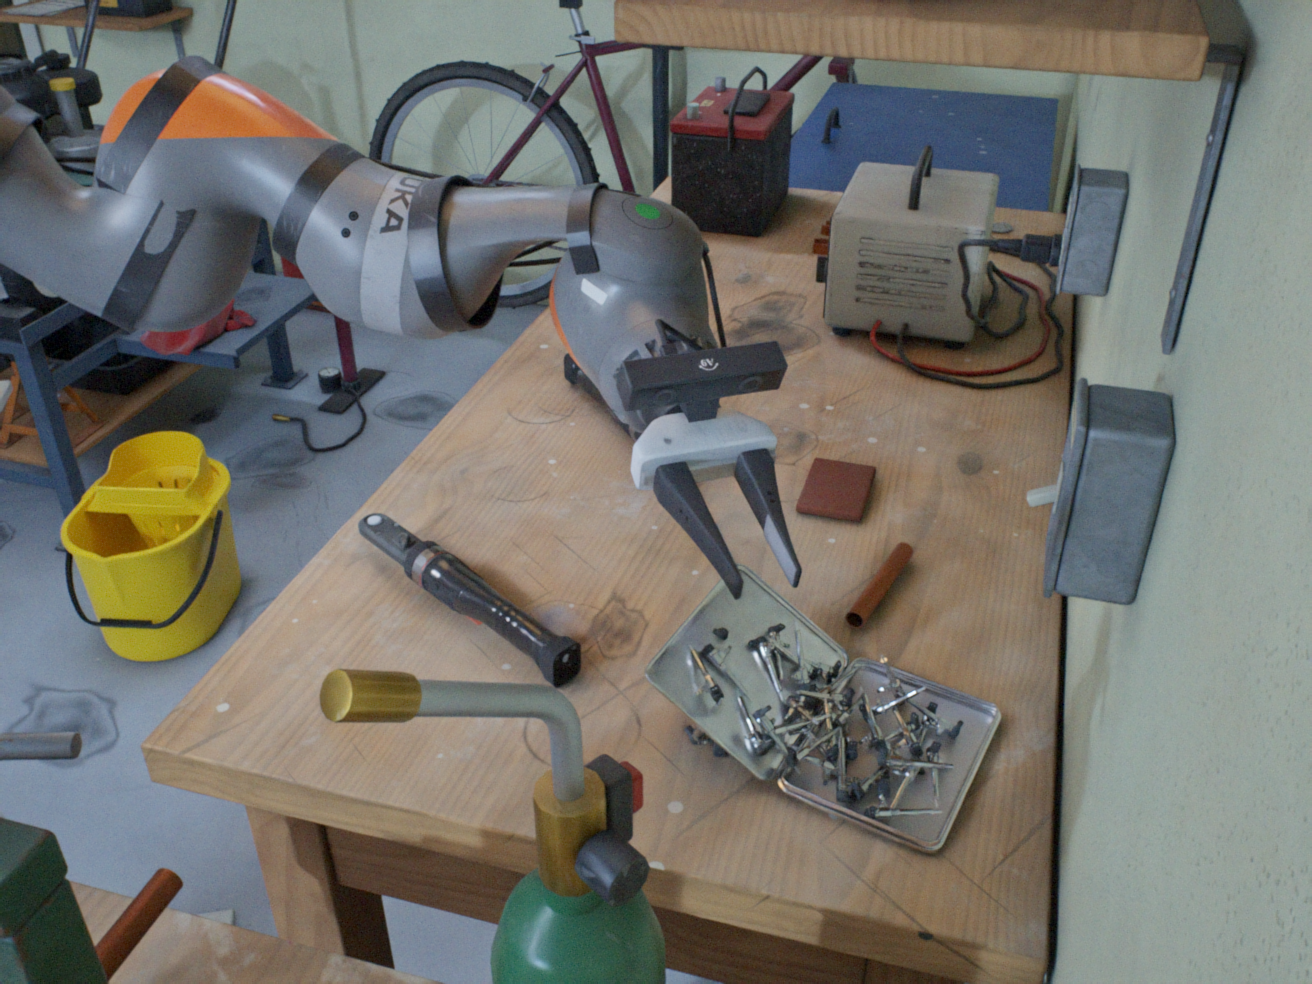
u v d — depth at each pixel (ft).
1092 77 6.875
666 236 3.217
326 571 3.393
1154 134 2.998
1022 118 7.562
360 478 9.418
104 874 6.194
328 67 11.553
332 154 3.307
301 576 3.374
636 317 3.181
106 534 7.813
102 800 6.617
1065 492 2.000
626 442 3.998
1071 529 2.038
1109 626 2.366
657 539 3.526
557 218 3.208
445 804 2.666
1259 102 1.673
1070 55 1.716
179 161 3.242
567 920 1.593
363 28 11.249
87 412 8.834
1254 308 1.489
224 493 7.660
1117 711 2.084
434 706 1.270
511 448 3.965
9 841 1.519
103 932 2.463
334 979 2.371
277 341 10.529
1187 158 2.320
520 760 2.779
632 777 1.594
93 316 9.914
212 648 7.698
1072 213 3.499
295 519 8.936
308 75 11.656
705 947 2.845
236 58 11.784
